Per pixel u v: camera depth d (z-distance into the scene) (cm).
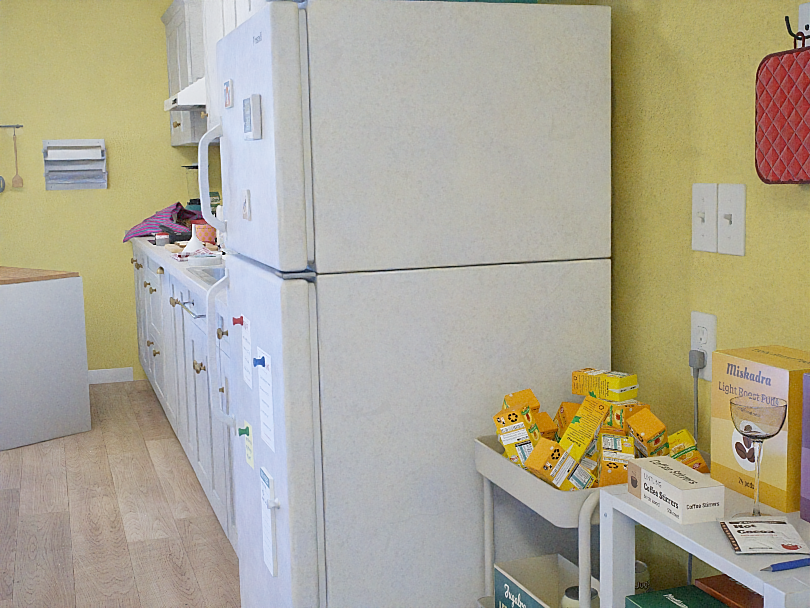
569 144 199.5
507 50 193.6
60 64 626.6
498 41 192.9
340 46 184.0
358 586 196.2
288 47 181.3
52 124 628.9
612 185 213.3
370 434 193.6
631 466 154.0
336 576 194.7
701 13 181.3
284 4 180.4
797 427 143.7
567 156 199.6
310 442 190.4
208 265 404.4
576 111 199.2
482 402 199.8
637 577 191.2
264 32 184.8
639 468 151.6
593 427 171.3
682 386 193.9
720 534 137.2
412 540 198.5
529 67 195.3
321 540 194.0
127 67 638.4
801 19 155.1
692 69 184.8
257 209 201.1
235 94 215.9
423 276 193.4
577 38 197.6
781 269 165.6
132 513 405.6
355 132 186.6
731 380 153.7
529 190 198.0
